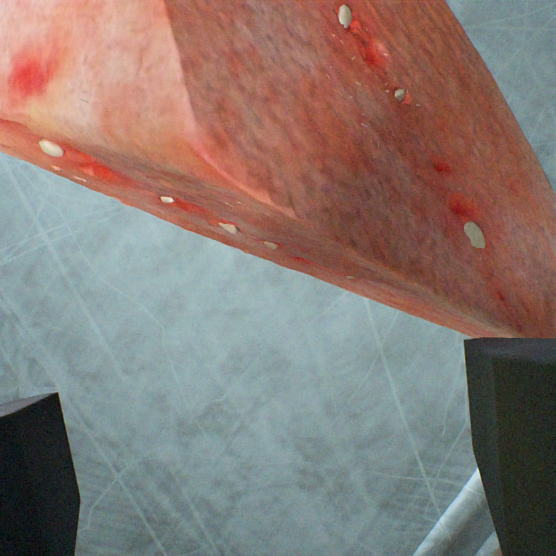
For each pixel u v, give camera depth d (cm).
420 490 30.2
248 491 29.3
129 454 28.2
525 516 8.8
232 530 29.7
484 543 29.9
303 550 30.4
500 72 25.5
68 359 26.8
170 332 26.9
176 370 27.4
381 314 27.7
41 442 9.7
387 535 30.7
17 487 8.9
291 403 28.4
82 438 27.8
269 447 28.8
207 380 27.7
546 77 25.8
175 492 28.9
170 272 26.3
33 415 9.5
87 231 25.5
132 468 28.4
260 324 27.3
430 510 30.6
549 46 25.5
